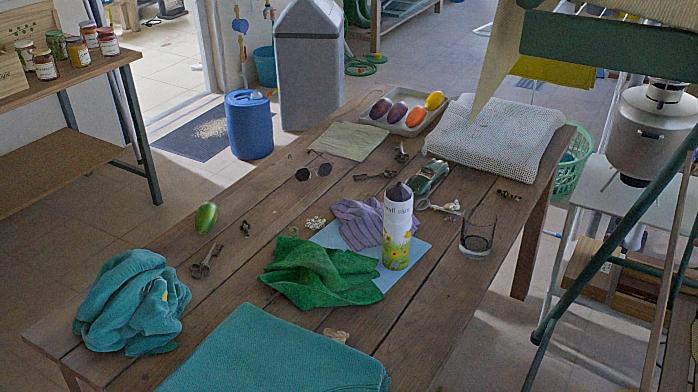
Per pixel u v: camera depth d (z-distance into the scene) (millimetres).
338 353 1019
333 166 1644
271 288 1219
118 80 3140
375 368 991
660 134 1565
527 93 3869
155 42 4896
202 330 1121
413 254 1301
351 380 975
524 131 1737
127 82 2423
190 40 4927
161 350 1071
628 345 2017
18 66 1990
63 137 2789
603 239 2426
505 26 333
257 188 1552
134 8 5046
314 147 1737
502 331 2081
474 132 1753
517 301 2209
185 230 1397
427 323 1127
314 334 1052
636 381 1888
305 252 1233
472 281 1227
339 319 1140
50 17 2383
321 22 3028
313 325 1127
